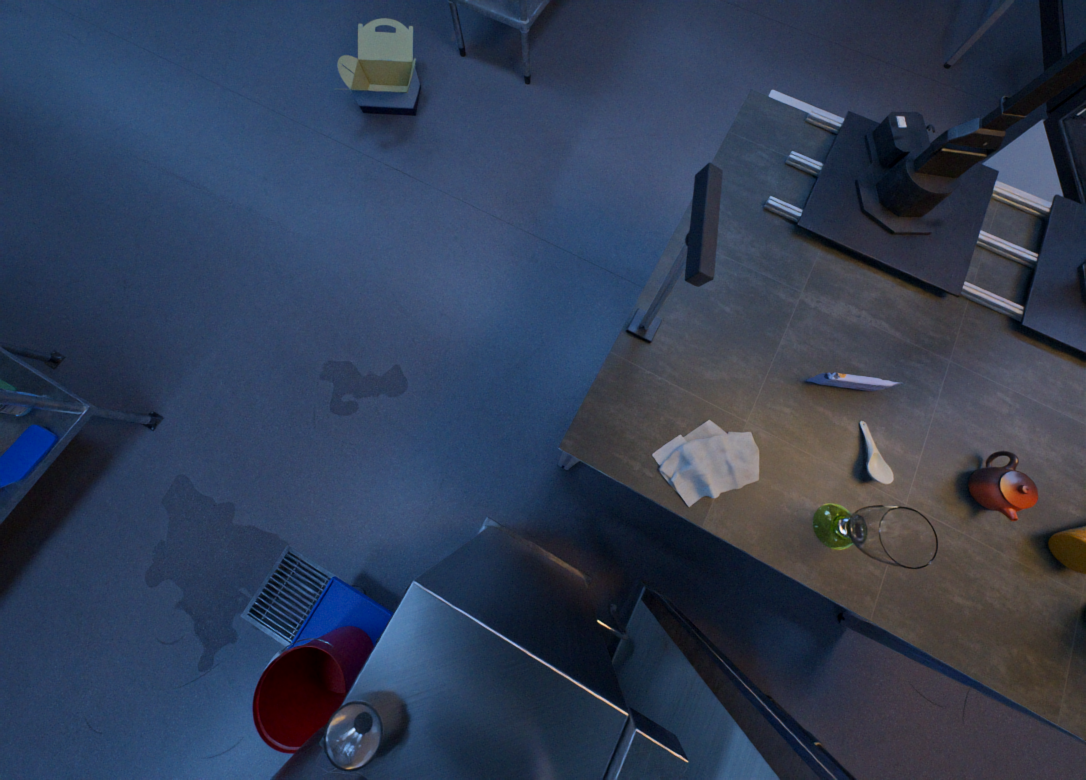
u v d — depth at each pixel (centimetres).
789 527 73.9
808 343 83.1
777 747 58.6
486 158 203.1
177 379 172.9
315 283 184.8
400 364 175.1
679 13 229.4
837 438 78.1
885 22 228.5
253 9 228.6
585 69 218.4
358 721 62.6
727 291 86.1
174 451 165.1
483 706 63.5
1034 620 70.2
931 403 80.0
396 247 189.8
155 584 152.3
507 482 162.6
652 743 59.5
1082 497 75.5
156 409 169.5
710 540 157.3
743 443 76.4
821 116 95.7
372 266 187.2
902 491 75.6
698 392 80.3
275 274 185.9
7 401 122.2
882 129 89.8
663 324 84.1
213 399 170.7
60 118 208.2
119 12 227.5
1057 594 71.3
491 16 190.6
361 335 178.4
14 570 153.3
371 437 166.9
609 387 80.5
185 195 196.6
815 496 75.3
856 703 143.6
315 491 161.3
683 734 81.3
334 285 184.6
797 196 92.3
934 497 75.4
